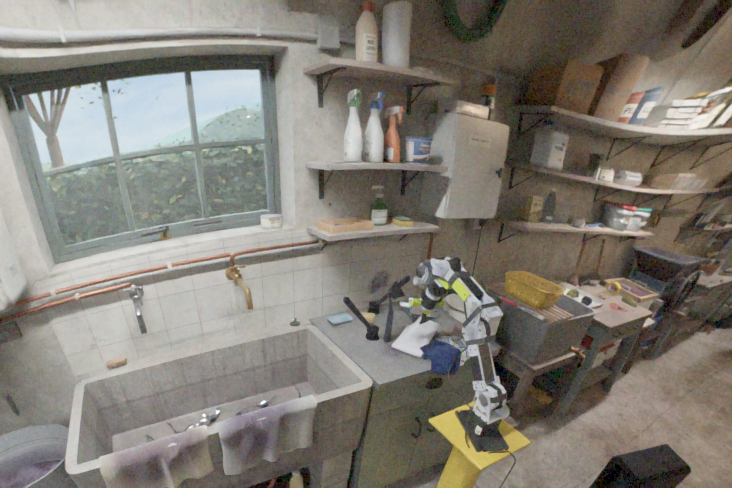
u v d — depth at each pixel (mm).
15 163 892
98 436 1339
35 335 1246
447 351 1328
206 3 783
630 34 1291
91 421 1305
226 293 1458
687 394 2438
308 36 917
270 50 985
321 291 1626
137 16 750
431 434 1704
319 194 1335
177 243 1294
